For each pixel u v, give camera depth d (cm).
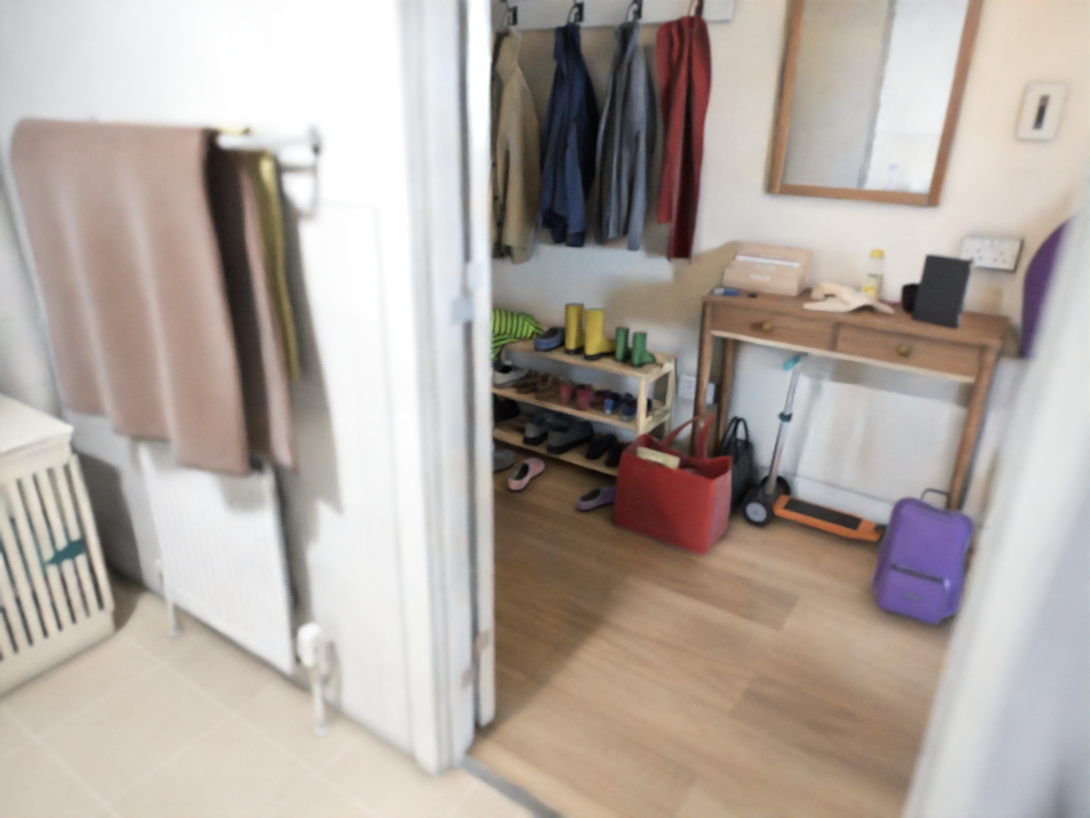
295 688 183.9
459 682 155.8
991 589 83.3
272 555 154.6
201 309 126.5
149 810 151.7
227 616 176.1
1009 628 83.5
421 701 154.4
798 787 159.6
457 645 151.9
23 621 192.1
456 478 140.6
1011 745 51.8
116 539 221.3
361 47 112.2
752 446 275.4
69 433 178.4
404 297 121.2
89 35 151.0
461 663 157.1
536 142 285.0
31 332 204.5
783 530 257.1
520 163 291.5
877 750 169.3
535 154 287.8
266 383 134.6
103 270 137.6
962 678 89.8
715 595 222.1
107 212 132.4
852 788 159.6
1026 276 206.1
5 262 195.6
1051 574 47.9
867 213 235.2
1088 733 41.0
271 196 129.5
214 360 129.9
